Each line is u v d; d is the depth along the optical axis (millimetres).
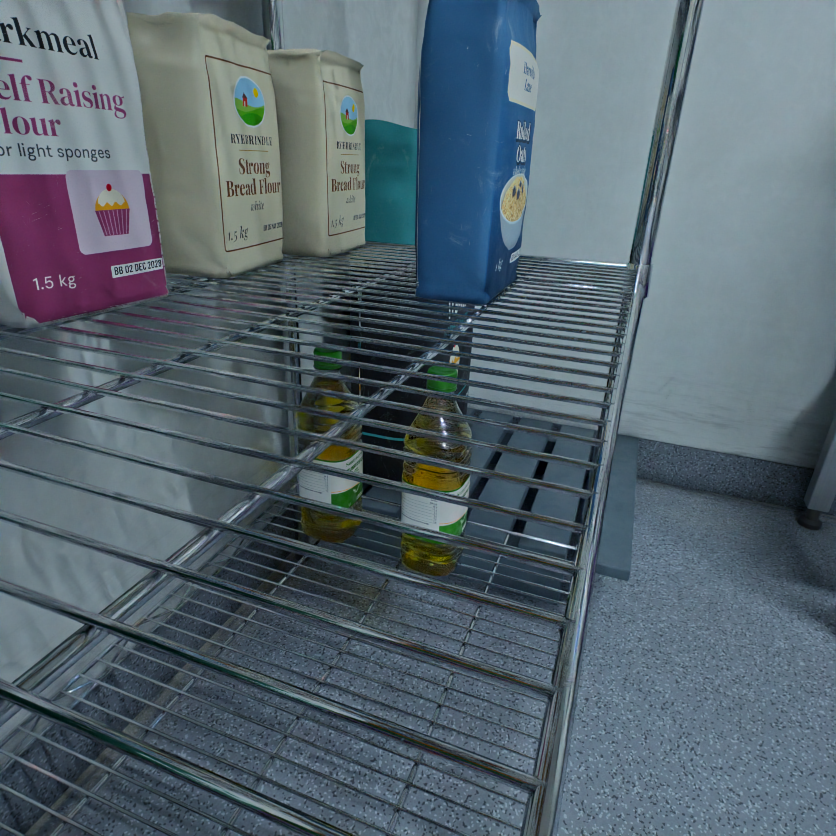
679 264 1155
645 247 645
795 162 1030
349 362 319
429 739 113
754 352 1166
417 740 113
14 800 591
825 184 1027
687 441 1279
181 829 619
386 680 802
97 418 244
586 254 1210
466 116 398
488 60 383
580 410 1340
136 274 403
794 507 1246
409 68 1166
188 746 536
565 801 660
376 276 556
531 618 147
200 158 464
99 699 674
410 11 1126
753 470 1248
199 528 796
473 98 393
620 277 602
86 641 139
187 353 330
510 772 108
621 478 1121
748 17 981
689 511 1223
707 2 993
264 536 171
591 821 641
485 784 674
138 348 640
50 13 323
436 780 676
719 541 1128
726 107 1036
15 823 597
